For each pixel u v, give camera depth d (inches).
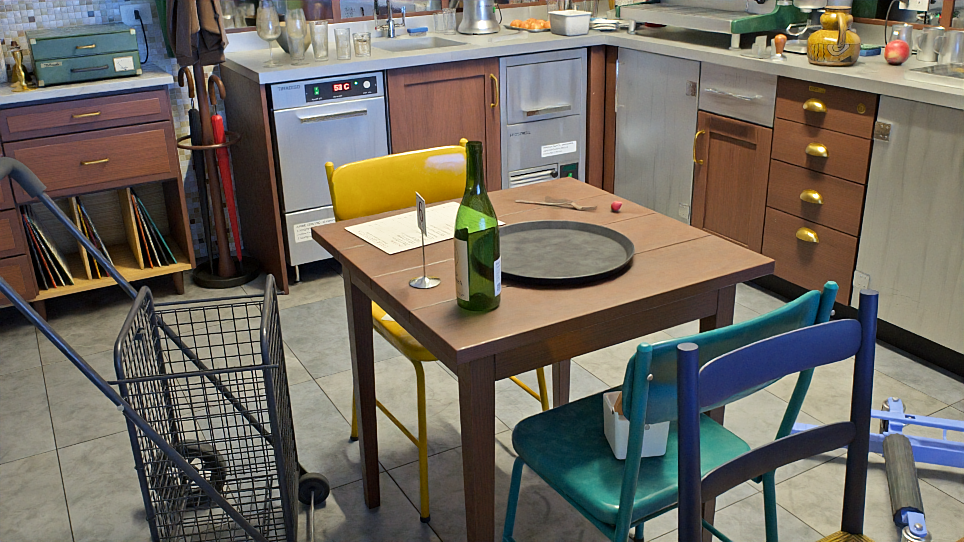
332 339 124.06
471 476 62.51
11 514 88.51
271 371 67.94
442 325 58.75
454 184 94.84
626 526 55.98
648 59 145.34
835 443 53.05
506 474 92.89
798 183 122.59
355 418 98.22
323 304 135.41
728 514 85.46
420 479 84.84
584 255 69.35
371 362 81.83
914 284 109.24
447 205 82.58
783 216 126.34
